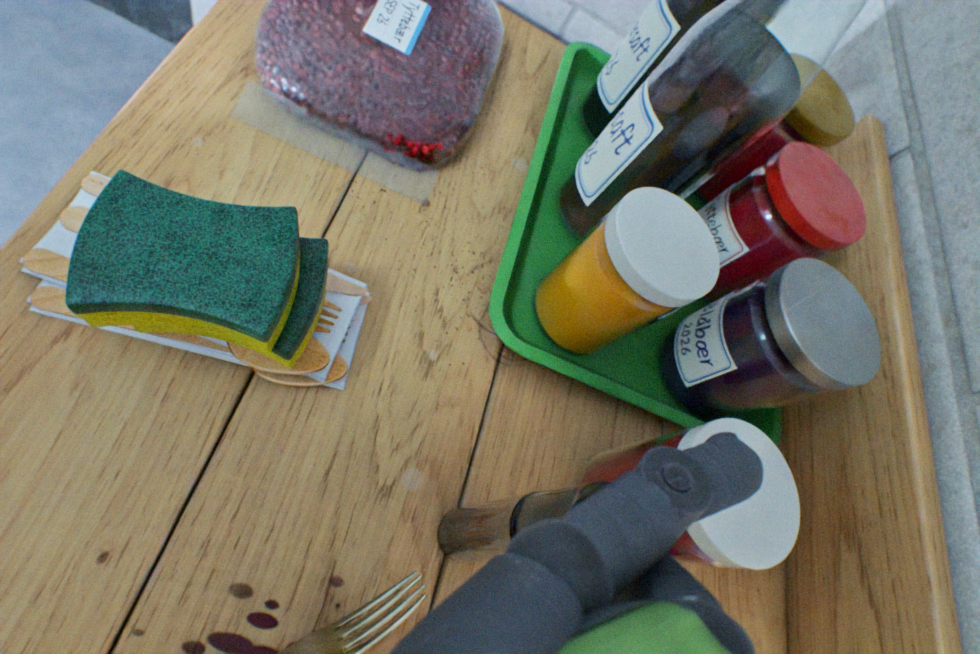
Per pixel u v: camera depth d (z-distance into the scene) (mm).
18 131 1121
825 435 405
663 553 110
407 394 327
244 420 286
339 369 307
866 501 357
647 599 103
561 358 375
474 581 93
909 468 341
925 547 315
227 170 333
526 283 389
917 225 429
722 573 370
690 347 376
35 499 241
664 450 121
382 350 330
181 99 338
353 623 263
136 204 238
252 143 346
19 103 1142
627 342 407
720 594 363
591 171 378
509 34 488
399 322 342
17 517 236
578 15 1053
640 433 385
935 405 362
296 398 300
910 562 319
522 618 83
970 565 310
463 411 337
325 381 300
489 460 332
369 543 288
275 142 353
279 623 260
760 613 371
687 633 83
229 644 249
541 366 372
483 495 323
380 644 273
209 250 240
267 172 343
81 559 239
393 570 288
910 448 345
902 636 308
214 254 240
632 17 1030
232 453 278
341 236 347
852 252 450
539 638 81
